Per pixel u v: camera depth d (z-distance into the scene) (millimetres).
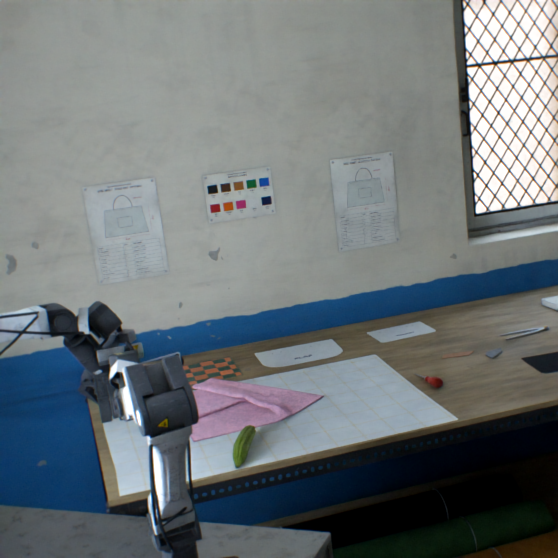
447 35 3004
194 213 2887
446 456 3369
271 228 2974
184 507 1676
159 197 2843
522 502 2897
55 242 2781
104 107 2735
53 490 2954
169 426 1540
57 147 2721
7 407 2850
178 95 2791
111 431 2389
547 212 3390
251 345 2959
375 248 3098
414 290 3177
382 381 2544
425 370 2596
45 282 2799
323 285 3072
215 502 3134
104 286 2855
